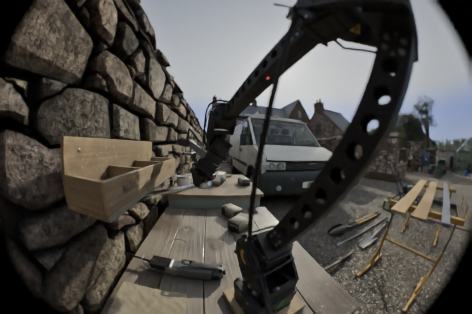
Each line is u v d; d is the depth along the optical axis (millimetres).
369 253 777
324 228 1532
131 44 316
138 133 555
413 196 516
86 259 139
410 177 3106
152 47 488
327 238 1293
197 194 759
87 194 126
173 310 144
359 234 1148
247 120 3602
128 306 108
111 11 148
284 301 151
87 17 97
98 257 182
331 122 12028
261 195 813
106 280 166
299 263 314
